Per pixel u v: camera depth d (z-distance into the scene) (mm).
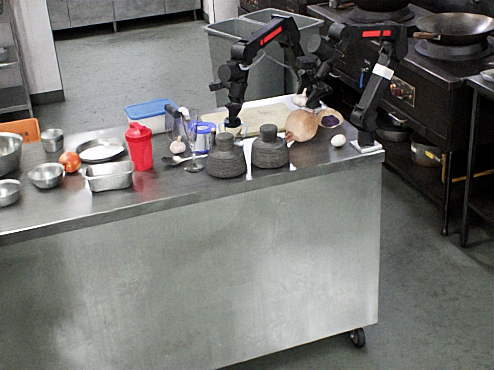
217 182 2444
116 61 6682
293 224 2597
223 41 4198
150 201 2355
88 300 2443
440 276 3424
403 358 2943
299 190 2543
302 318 2801
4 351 2419
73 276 2385
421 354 2957
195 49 6864
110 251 2393
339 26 2339
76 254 2355
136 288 2489
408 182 4268
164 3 7568
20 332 2408
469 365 2884
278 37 2697
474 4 4109
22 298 2357
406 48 2487
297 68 2801
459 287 3339
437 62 3572
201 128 2694
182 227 2448
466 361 2905
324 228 2652
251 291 2660
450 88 3309
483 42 3620
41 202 2393
